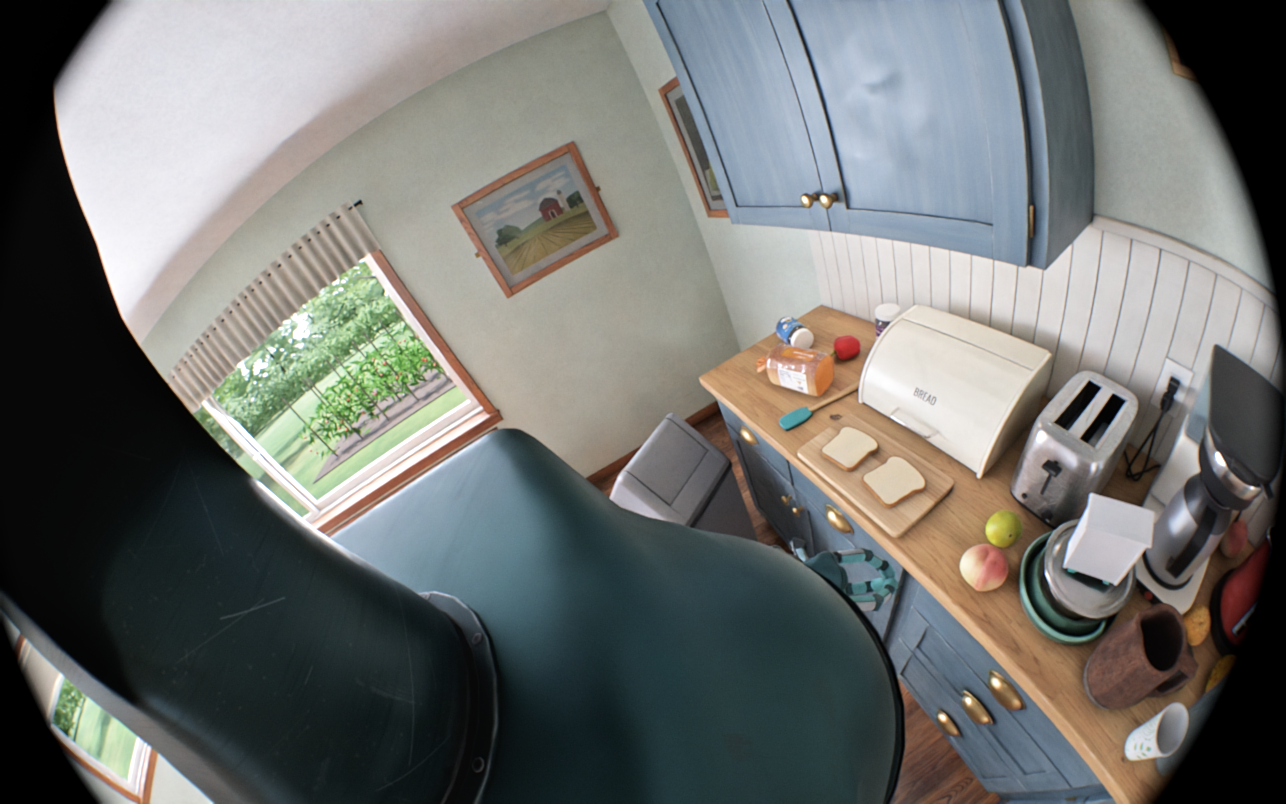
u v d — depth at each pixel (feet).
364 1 1.862
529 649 0.209
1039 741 1.101
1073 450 1.313
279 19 1.410
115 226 1.625
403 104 4.258
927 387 2.394
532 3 3.357
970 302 2.514
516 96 4.718
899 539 2.093
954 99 1.122
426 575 0.302
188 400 4.584
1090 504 0.984
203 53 1.111
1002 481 1.957
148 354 4.095
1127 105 0.634
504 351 6.529
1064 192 1.034
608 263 6.391
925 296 2.956
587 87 4.938
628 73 4.982
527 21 3.790
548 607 0.229
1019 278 1.972
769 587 0.277
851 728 0.191
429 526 0.359
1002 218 1.247
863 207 2.073
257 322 4.629
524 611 0.233
